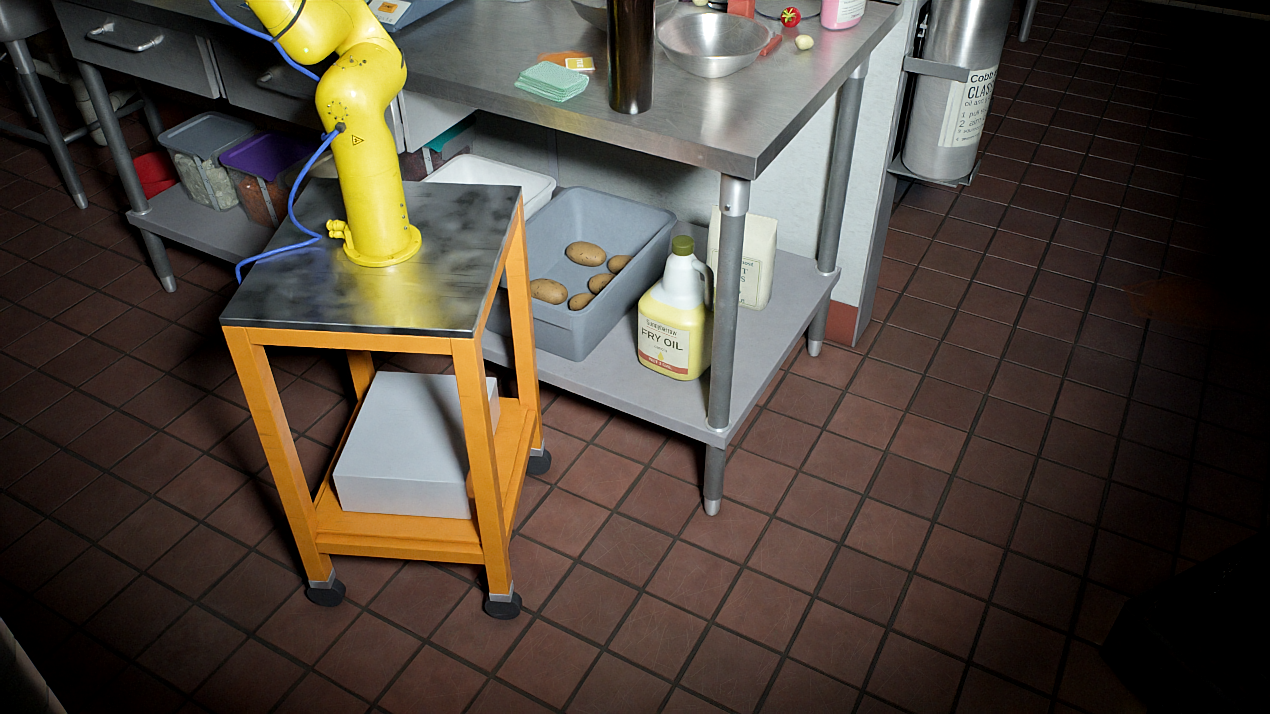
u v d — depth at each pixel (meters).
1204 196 3.095
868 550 2.034
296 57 1.384
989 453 2.244
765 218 2.115
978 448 2.257
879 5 1.946
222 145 2.478
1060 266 2.809
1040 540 2.050
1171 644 1.683
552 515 2.116
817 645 1.862
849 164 2.160
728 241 1.656
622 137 1.581
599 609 1.930
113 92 3.216
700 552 2.035
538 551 2.041
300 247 1.616
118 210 3.100
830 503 2.134
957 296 2.705
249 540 2.072
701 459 2.239
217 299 2.730
